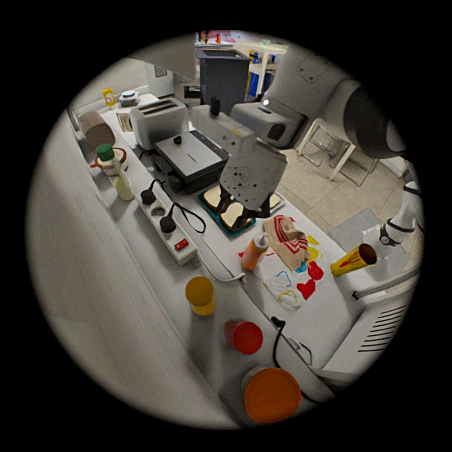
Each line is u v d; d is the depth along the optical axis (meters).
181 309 0.380
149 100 1.211
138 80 1.167
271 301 0.536
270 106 0.227
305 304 0.536
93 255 0.173
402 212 0.630
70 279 0.103
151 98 1.232
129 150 0.656
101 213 0.358
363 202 2.050
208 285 0.244
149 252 0.444
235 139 0.172
